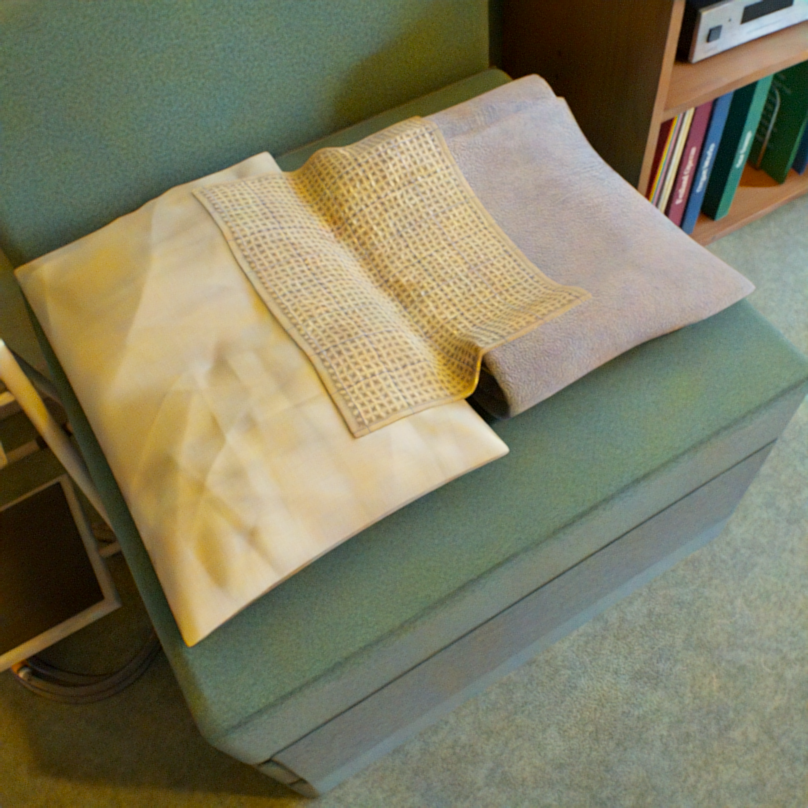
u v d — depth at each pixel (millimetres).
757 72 1090
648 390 797
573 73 1136
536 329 742
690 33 1060
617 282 778
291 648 671
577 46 1096
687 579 1141
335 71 970
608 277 791
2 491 1244
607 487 744
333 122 1025
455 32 1024
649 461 757
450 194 879
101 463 771
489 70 1078
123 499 749
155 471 677
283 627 680
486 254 844
